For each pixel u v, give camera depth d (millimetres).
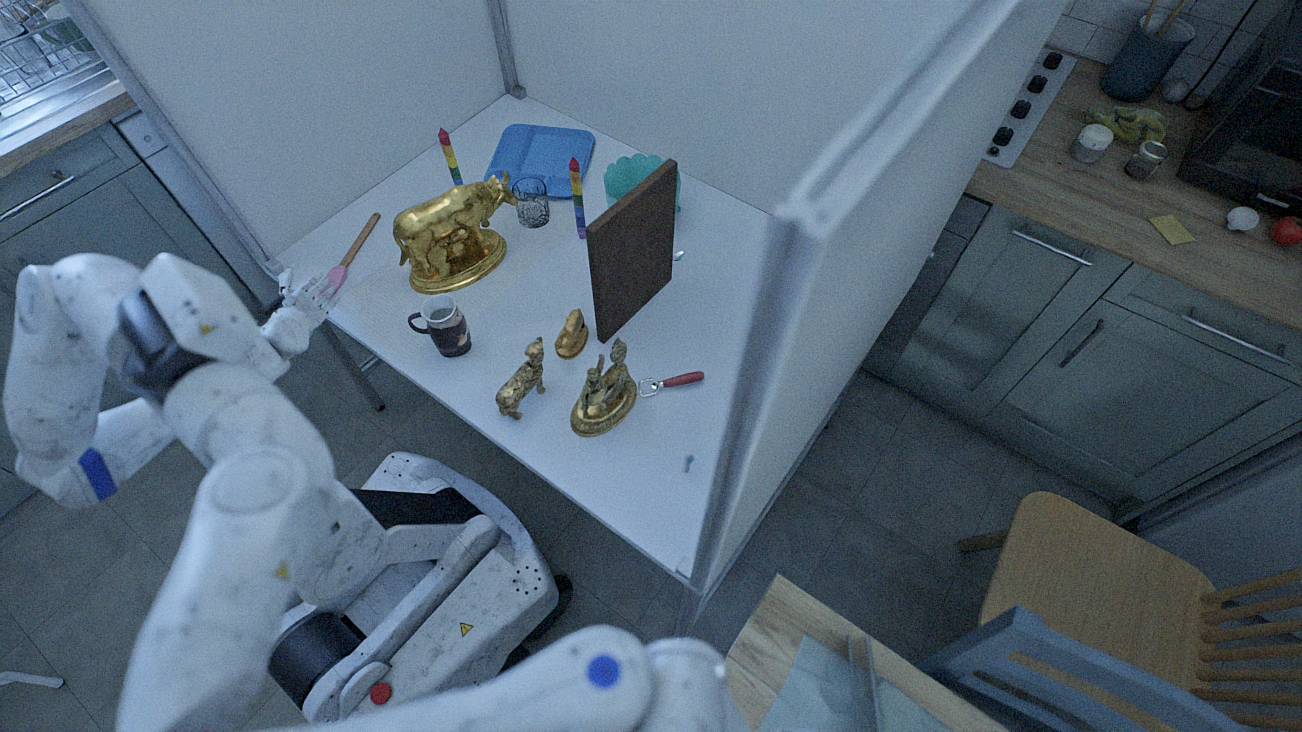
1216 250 1249
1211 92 1475
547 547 1846
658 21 1399
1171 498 1749
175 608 491
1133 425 1615
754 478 744
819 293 444
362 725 472
